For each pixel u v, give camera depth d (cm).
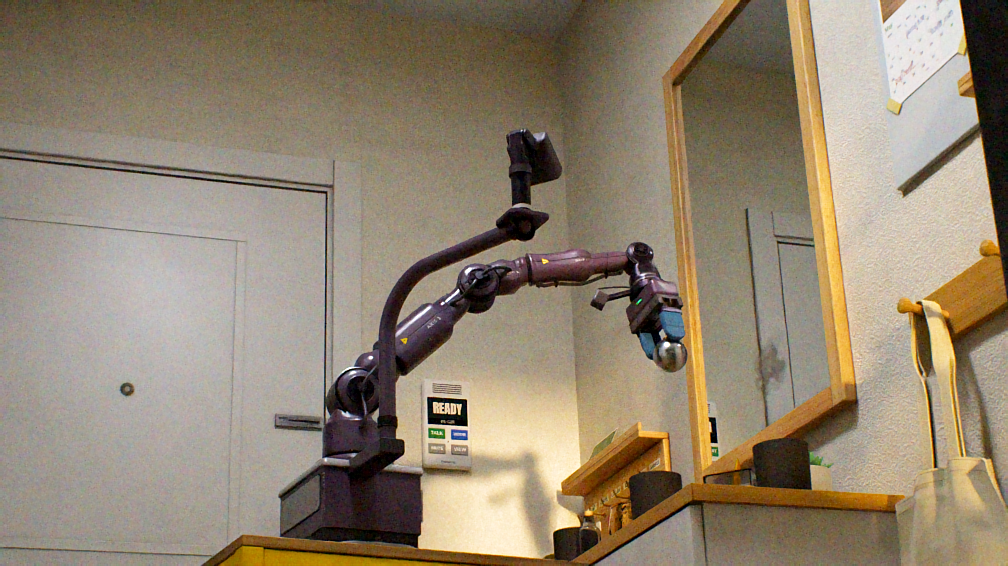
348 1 401.9
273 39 394.2
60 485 338.2
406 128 396.8
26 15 375.7
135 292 359.1
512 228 230.9
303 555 222.2
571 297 393.7
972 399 229.8
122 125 373.1
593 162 387.2
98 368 350.0
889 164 257.1
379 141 393.0
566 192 404.0
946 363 227.2
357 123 392.9
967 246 234.3
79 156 365.4
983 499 215.2
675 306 277.5
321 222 380.0
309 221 379.1
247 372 360.4
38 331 348.9
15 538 331.0
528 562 237.5
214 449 351.5
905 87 251.8
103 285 357.3
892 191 255.5
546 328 388.4
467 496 366.0
